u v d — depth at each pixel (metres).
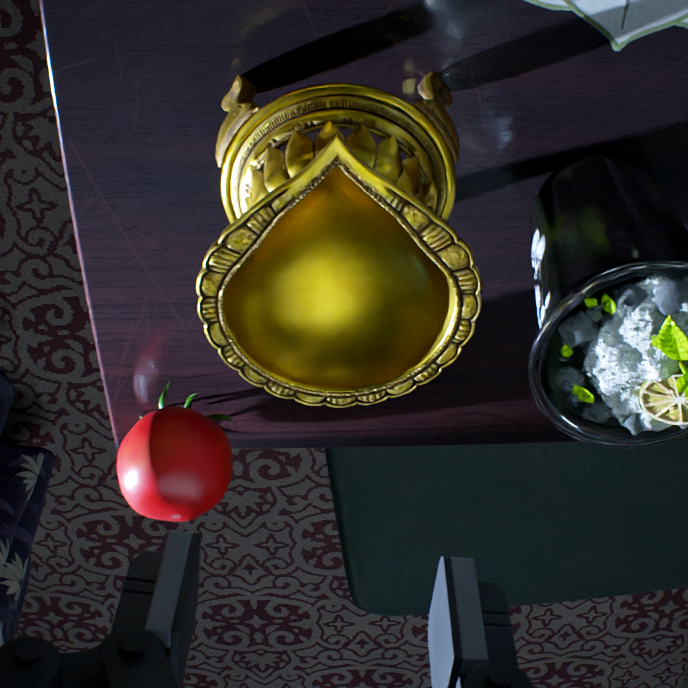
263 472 1.485
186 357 0.593
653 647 1.761
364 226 0.421
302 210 0.410
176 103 0.499
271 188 0.435
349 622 1.694
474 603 0.224
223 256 0.402
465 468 0.893
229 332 0.425
